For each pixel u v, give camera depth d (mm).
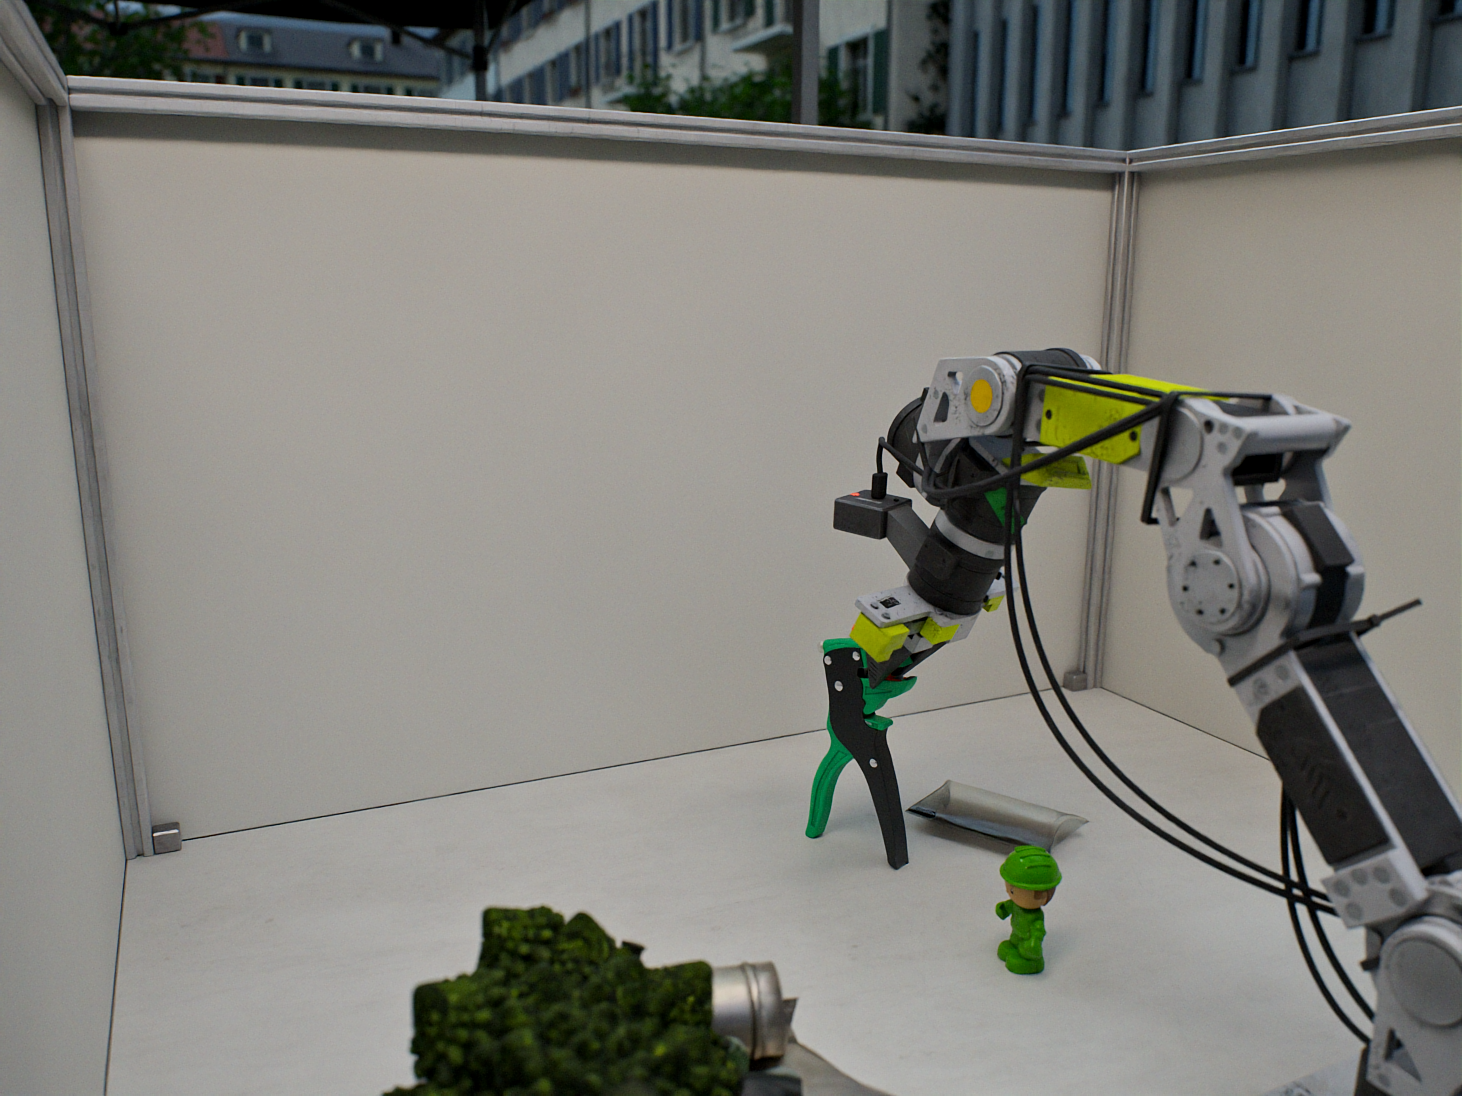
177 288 828
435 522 945
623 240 964
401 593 945
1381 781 522
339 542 915
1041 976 735
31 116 727
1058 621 1261
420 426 924
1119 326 1187
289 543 899
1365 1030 678
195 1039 665
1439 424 900
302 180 849
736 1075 478
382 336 897
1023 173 1121
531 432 964
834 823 950
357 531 919
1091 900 829
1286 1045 665
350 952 757
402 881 850
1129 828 942
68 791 613
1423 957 484
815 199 1032
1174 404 571
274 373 869
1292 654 547
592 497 999
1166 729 1158
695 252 993
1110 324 1197
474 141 896
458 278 913
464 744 995
